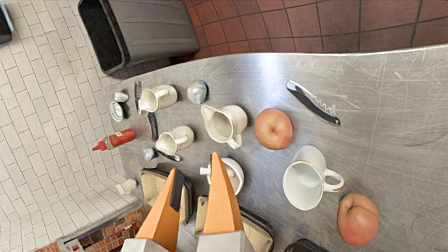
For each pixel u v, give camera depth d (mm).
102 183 1260
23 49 866
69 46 919
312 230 145
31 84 960
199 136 410
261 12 270
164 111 494
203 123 378
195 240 597
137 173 849
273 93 166
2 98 948
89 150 1206
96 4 767
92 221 932
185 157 499
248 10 333
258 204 295
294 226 196
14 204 1207
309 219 153
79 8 779
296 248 189
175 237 105
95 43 902
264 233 257
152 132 585
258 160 264
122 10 648
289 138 150
